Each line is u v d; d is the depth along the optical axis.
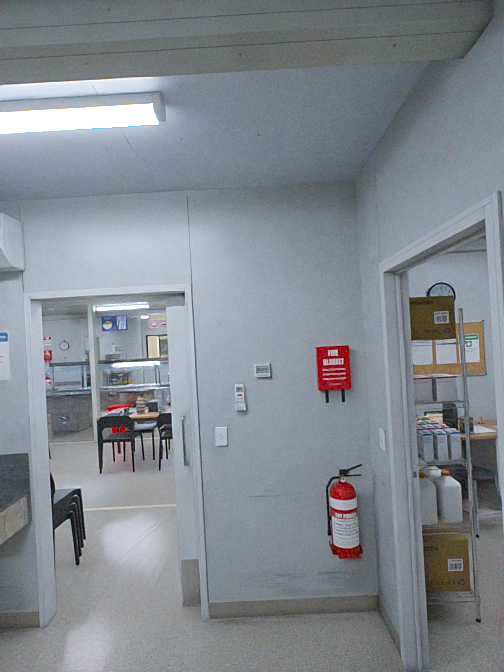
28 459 2.366
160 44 1.046
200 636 2.223
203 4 1.021
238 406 2.343
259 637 2.191
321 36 1.049
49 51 1.050
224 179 2.247
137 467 5.401
